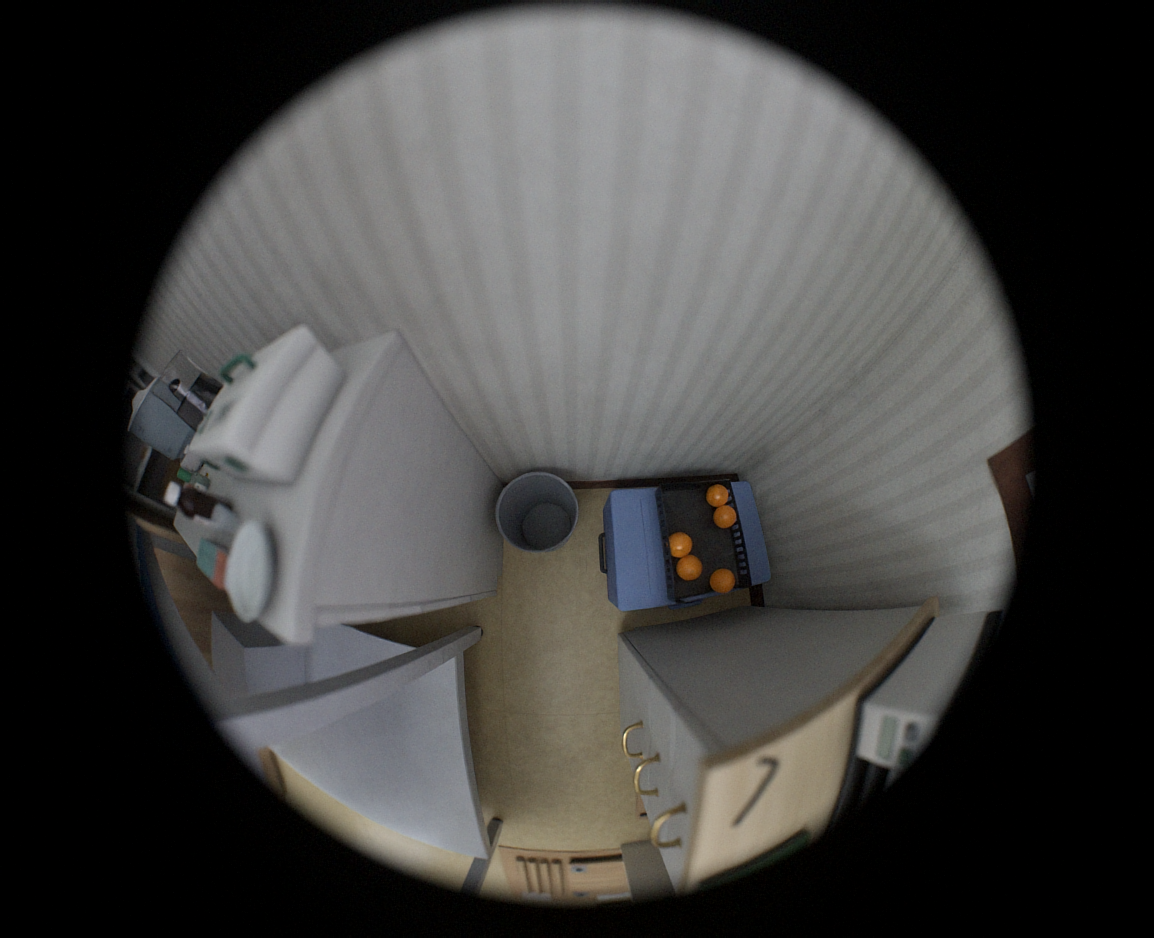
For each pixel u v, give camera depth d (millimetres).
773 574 643
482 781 361
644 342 359
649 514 699
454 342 338
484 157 121
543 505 932
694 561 563
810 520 517
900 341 208
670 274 253
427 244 195
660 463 786
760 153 92
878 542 283
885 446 286
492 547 733
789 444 619
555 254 233
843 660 155
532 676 625
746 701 179
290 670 276
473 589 545
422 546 360
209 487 143
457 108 67
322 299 207
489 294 274
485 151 116
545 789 365
